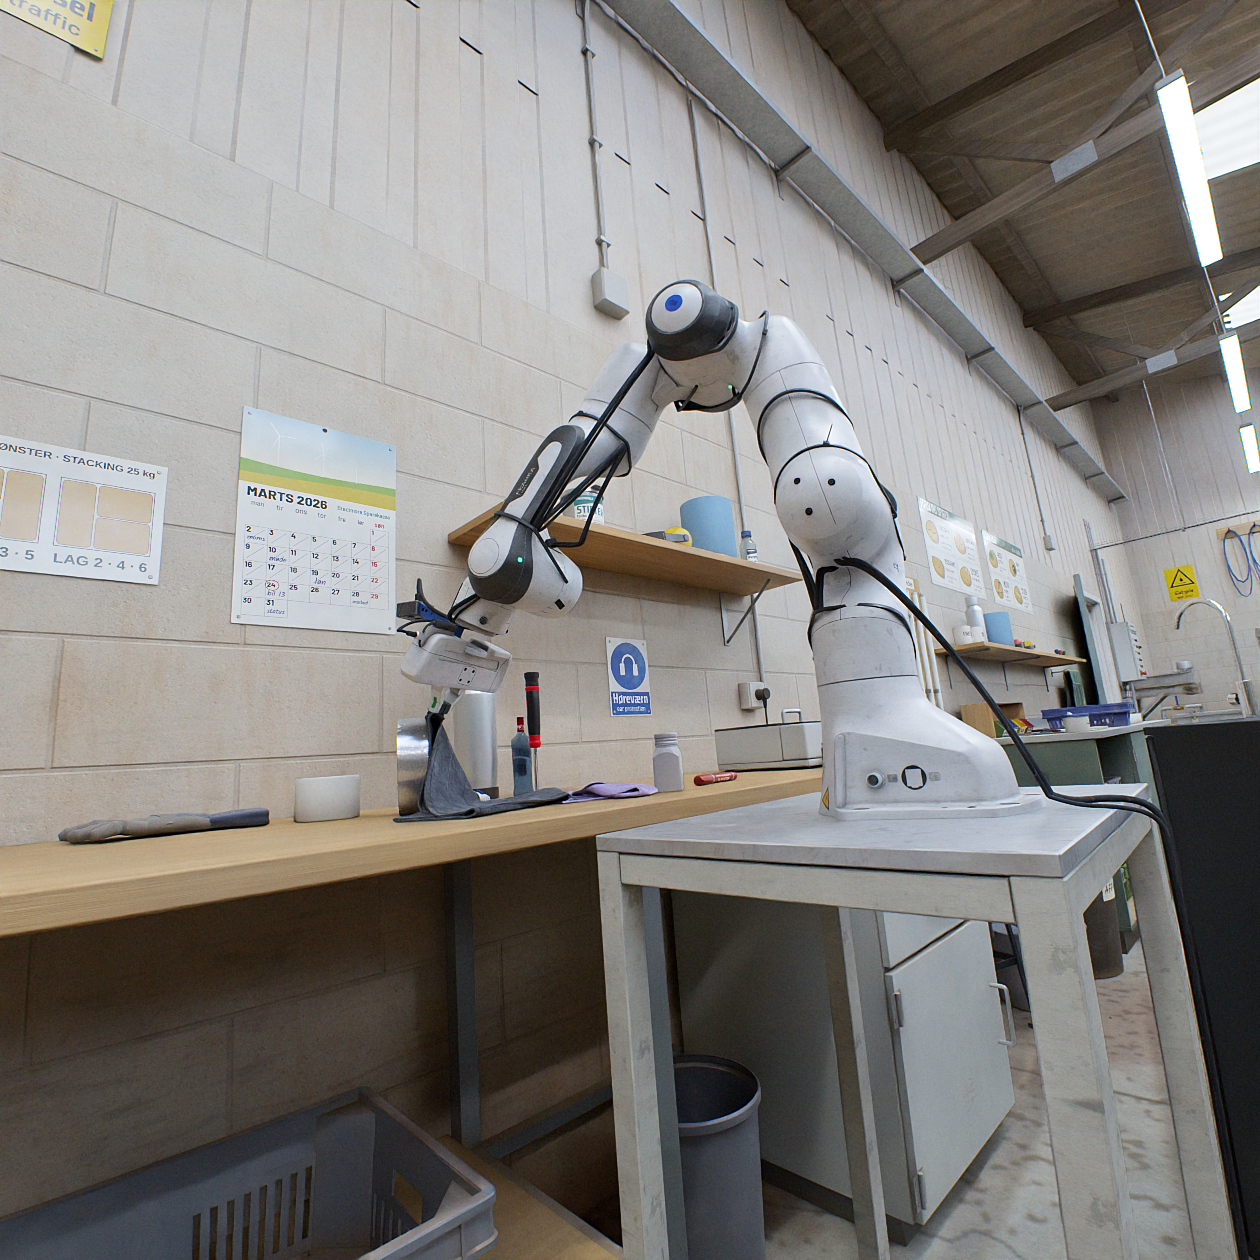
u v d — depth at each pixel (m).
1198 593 7.835
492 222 1.747
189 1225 0.810
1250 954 1.061
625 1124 0.621
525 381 1.714
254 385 1.231
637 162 2.295
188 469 1.124
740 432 2.397
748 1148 1.091
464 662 0.968
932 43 3.988
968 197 5.322
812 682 2.393
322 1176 0.917
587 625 1.693
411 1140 0.858
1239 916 1.079
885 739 0.655
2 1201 0.793
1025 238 5.774
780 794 1.087
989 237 5.740
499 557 0.819
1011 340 6.127
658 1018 0.854
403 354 1.473
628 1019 0.631
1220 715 6.077
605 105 2.232
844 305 3.375
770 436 0.791
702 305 0.797
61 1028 0.870
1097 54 3.932
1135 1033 1.911
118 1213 0.770
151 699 1.023
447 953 1.228
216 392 1.181
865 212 3.378
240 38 1.350
